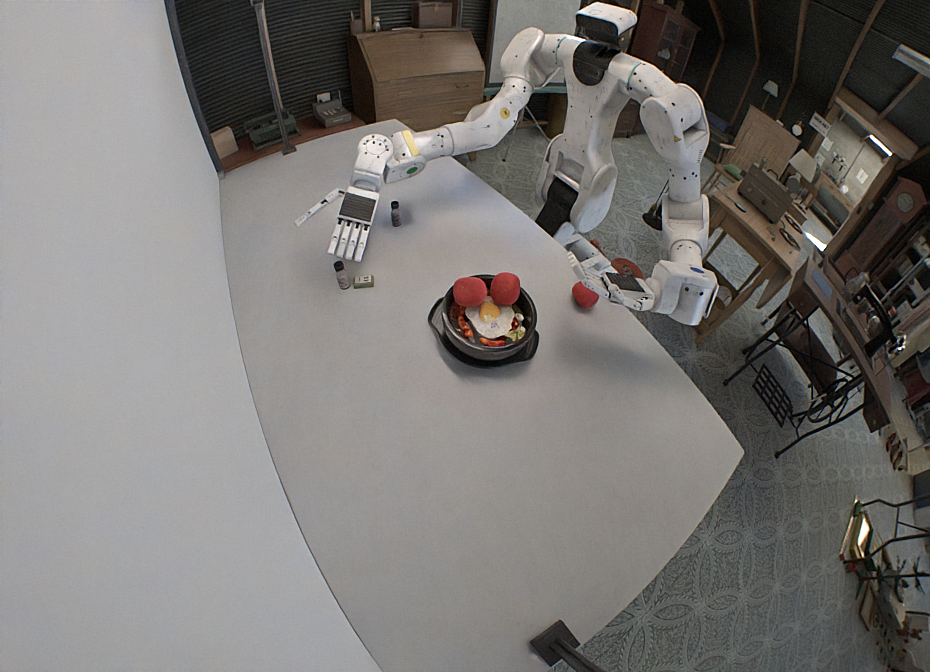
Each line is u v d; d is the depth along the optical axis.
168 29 0.416
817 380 1.111
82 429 0.118
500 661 0.331
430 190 0.914
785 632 0.580
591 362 0.618
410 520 0.450
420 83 1.661
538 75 0.708
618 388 0.588
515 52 0.657
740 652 0.611
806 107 1.747
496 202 0.895
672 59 2.472
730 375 1.434
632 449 0.521
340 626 0.323
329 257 0.741
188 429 0.273
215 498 0.258
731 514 1.026
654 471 0.498
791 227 1.095
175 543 0.161
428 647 0.342
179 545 0.165
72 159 0.133
